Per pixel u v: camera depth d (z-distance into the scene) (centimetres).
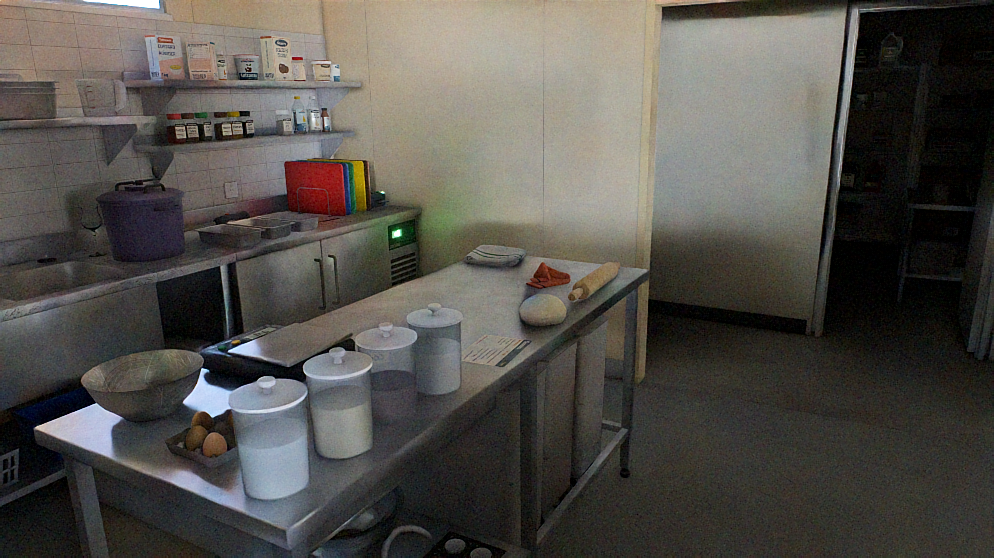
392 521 198.2
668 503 270.5
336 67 420.4
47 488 287.1
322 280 353.7
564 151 371.2
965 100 625.9
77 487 148.5
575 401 261.3
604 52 347.7
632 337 271.7
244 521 114.8
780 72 426.9
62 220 307.8
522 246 398.3
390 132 425.5
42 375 241.5
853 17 399.4
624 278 256.1
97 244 321.1
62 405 284.4
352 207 400.3
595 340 262.5
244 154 390.2
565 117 366.3
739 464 298.2
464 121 397.6
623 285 246.8
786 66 424.5
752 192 452.0
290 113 416.3
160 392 141.7
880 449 309.0
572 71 358.3
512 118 381.9
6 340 230.0
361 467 127.8
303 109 404.2
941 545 243.4
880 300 528.0
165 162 335.2
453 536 208.2
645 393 370.1
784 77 426.5
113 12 316.0
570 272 265.9
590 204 371.1
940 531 251.1
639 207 357.1
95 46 311.3
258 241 325.2
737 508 266.7
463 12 381.3
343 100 437.8
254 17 385.9
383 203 431.8
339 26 425.5
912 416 339.8
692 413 346.2
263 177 404.1
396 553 205.9
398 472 159.4
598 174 364.8
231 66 375.7
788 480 285.4
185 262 292.3
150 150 326.4
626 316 270.8
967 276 464.1
